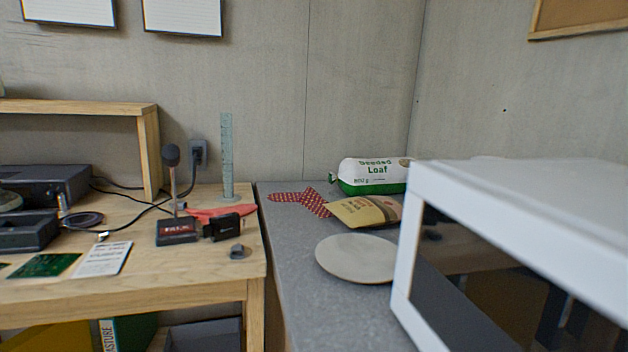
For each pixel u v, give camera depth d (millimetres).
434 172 404
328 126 1205
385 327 503
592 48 633
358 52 1154
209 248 708
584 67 648
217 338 1205
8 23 883
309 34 1094
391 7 1139
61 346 879
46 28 907
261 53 1072
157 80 1016
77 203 909
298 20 1072
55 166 958
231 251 663
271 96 1120
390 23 1154
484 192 330
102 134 1019
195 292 690
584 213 280
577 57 661
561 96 695
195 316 1291
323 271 644
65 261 627
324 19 1092
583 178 402
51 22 884
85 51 946
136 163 1070
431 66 1141
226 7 1007
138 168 1076
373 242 751
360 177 1045
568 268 244
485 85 901
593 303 228
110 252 661
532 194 326
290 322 503
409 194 461
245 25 1035
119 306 655
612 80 601
